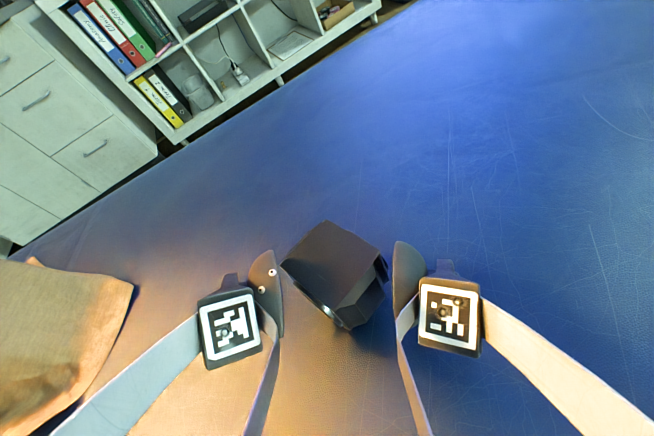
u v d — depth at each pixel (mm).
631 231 145
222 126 378
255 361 178
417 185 208
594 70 207
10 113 1364
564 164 177
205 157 347
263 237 235
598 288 137
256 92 2014
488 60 255
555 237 156
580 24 238
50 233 392
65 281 245
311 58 1990
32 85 1337
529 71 230
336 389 153
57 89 1380
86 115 1484
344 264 141
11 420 216
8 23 1197
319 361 164
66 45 1527
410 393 64
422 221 191
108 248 311
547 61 229
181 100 1829
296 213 237
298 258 153
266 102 369
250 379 173
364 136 260
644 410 111
